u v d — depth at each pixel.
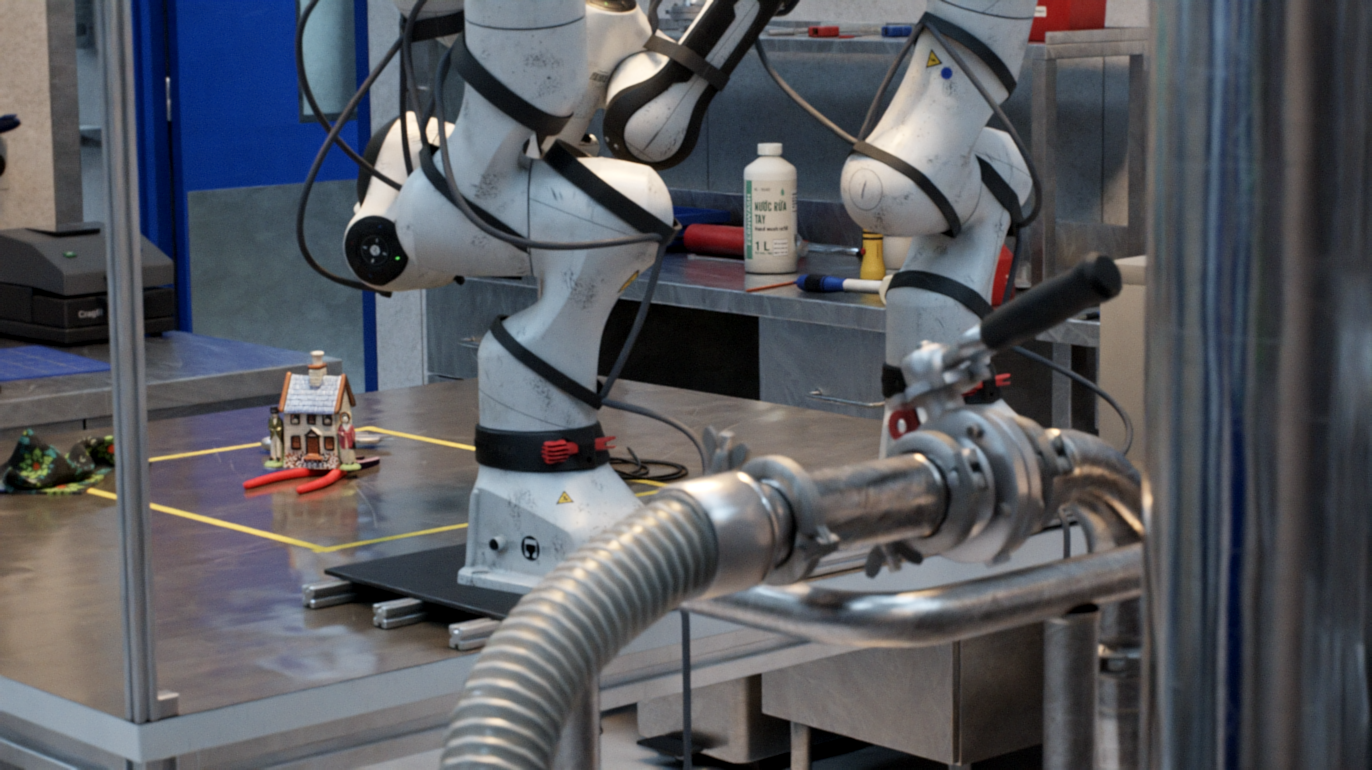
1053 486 1.831
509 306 5.563
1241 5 1.234
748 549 1.666
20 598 2.803
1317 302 1.247
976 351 1.809
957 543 1.796
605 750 5.492
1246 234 1.247
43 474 3.346
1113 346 3.676
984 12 2.975
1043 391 4.861
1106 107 5.152
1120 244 5.063
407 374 6.812
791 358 4.992
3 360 4.270
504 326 2.726
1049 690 1.834
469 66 2.644
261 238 7.833
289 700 2.440
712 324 5.655
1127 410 3.673
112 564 2.952
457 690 2.558
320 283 7.974
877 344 4.833
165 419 4.115
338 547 3.021
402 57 2.835
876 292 4.847
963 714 4.813
